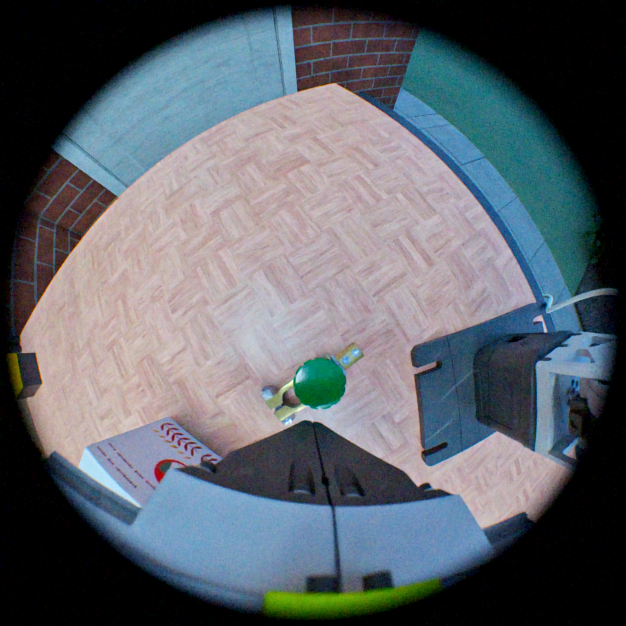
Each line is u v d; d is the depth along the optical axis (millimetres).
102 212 581
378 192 174
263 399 146
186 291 167
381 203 173
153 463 87
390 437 149
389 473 52
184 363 160
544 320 158
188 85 388
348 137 185
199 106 491
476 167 980
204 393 157
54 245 411
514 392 94
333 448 69
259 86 530
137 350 162
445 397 142
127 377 159
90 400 155
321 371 126
